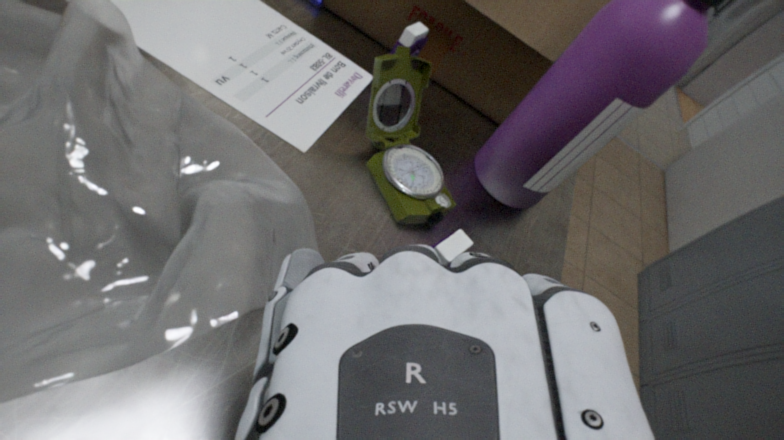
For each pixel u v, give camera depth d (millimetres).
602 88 319
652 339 1673
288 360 87
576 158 368
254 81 371
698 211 2246
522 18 405
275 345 94
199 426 214
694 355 1468
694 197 2351
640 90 312
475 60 466
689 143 3135
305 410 75
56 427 195
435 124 452
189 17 382
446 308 94
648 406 1517
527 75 457
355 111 407
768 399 1229
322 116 383
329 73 422
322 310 97
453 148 441
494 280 100
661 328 1667
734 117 2881
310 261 158
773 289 1386
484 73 472
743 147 2272
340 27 479
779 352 1271
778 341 1289
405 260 107
